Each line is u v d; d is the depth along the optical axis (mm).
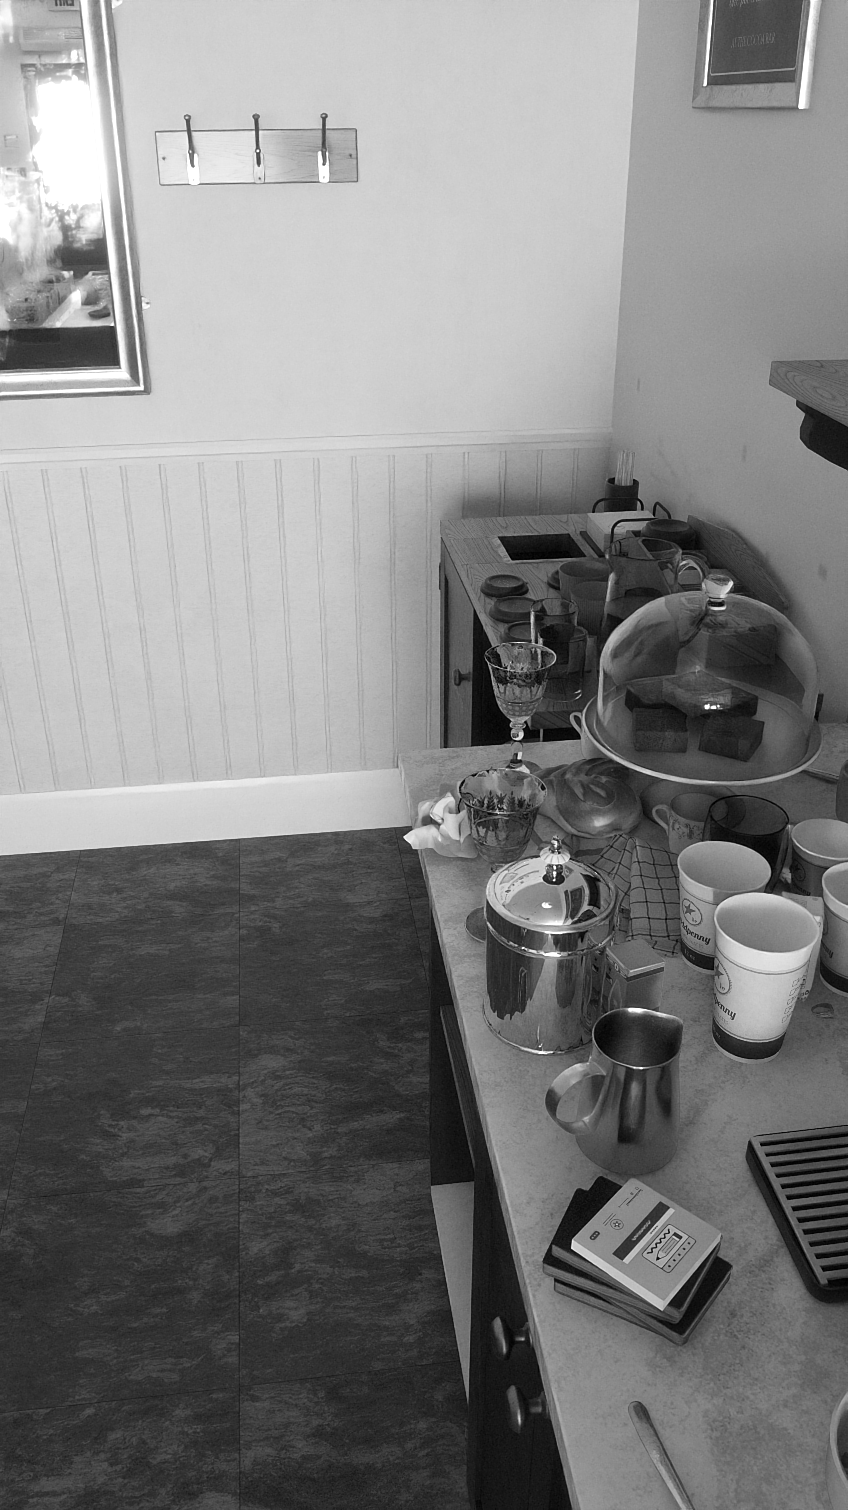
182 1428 1715
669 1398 793
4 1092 2312
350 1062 2386
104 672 2866
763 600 1872
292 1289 1923
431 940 1723
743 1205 935
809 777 1532
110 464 2627
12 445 2588
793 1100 1034
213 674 2906
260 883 2937
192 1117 2256
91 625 2806
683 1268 819
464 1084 1637
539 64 2370
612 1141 951
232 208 2423
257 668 2915
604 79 2398
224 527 2737
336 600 2857
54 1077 2349
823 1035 1106
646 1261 825
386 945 2719
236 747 3008
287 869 2991
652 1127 942
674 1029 969
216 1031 2467
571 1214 872
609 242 2551
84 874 2973
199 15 2254
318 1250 1990
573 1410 786
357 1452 1684
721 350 2054
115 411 2583
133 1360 1811
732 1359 818
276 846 3084
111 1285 1929
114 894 2897
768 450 1890
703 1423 777
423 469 2734
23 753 2939
